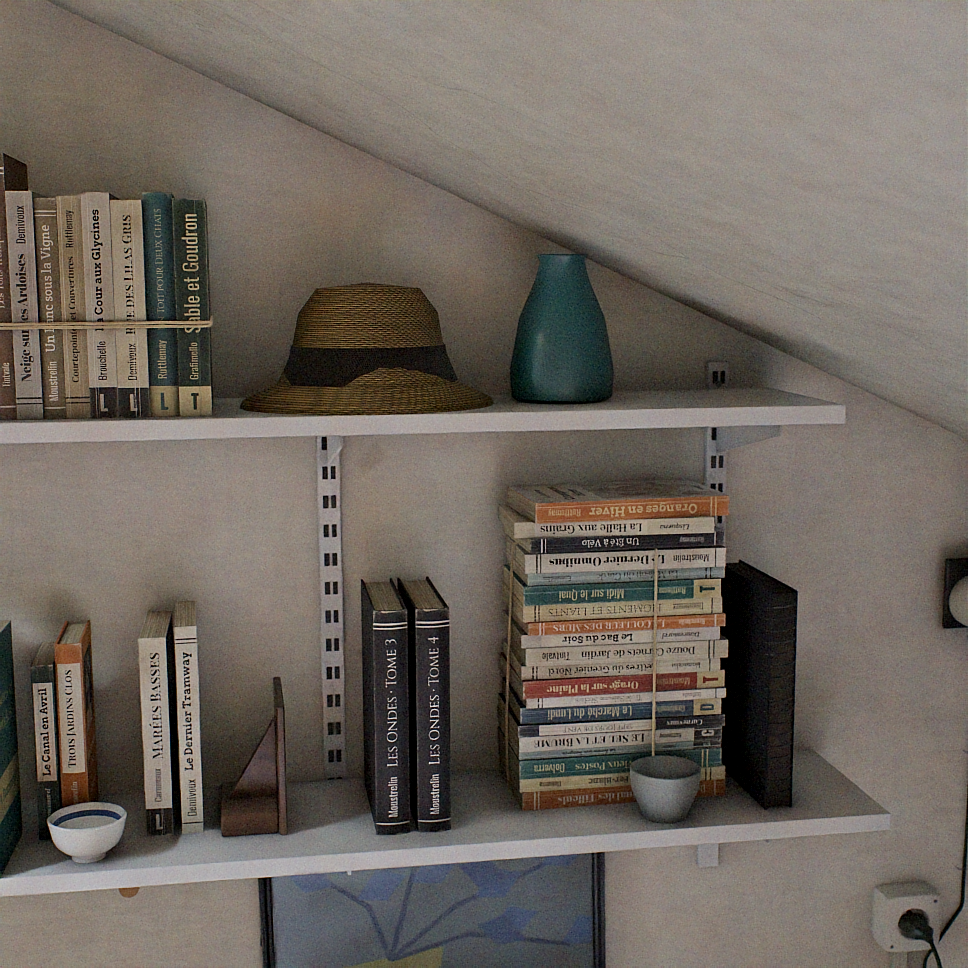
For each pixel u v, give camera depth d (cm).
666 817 149.3
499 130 105.2
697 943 175.6
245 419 134.6
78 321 133.0
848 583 172.1
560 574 150.3
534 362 146.0
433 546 162.6
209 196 152.8
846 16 51.4
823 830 151.3
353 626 162.3
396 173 155.8
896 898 175.0
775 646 151.0
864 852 177.7
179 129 151.2
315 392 139.2
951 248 79.2
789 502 169.2
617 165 98.4
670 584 152.4
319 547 159.2
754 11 55.2
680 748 155.8
